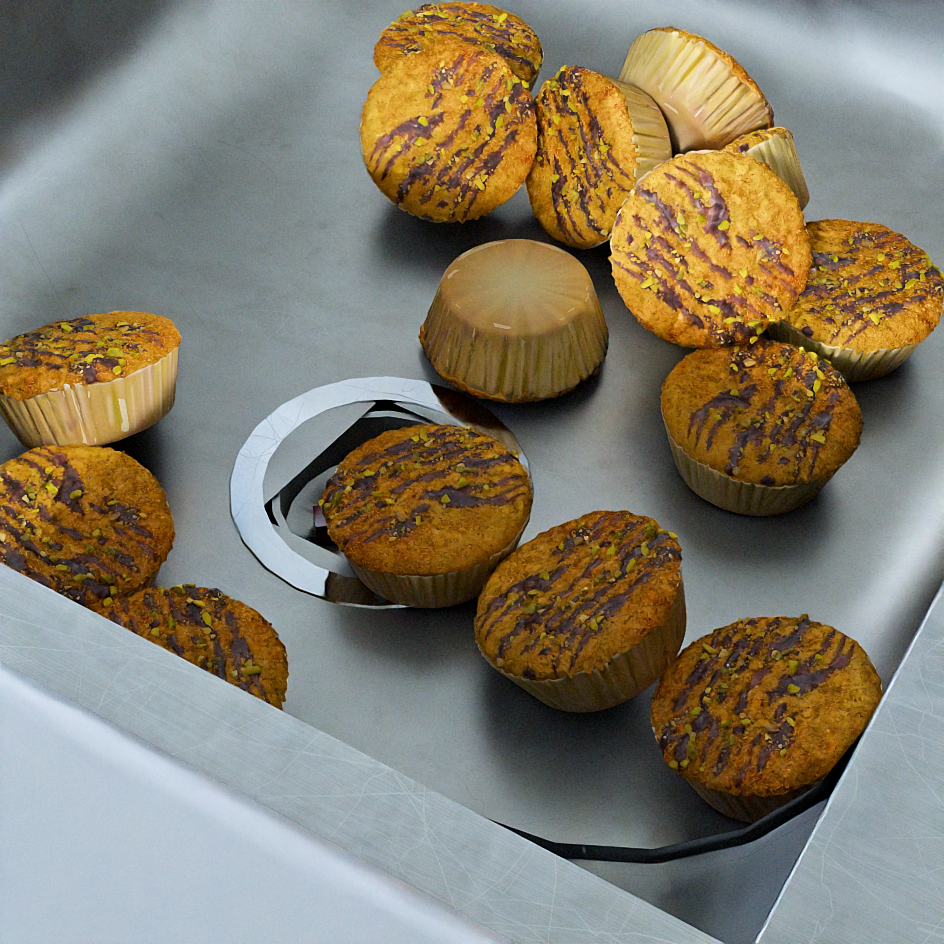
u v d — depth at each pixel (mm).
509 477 656
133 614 615
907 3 822
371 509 648
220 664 600
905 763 336
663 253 695
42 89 779
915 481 706
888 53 837
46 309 755
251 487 696
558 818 607
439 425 682
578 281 723
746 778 571
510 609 618
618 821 607
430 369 740
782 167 734
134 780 243
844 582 674
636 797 613
